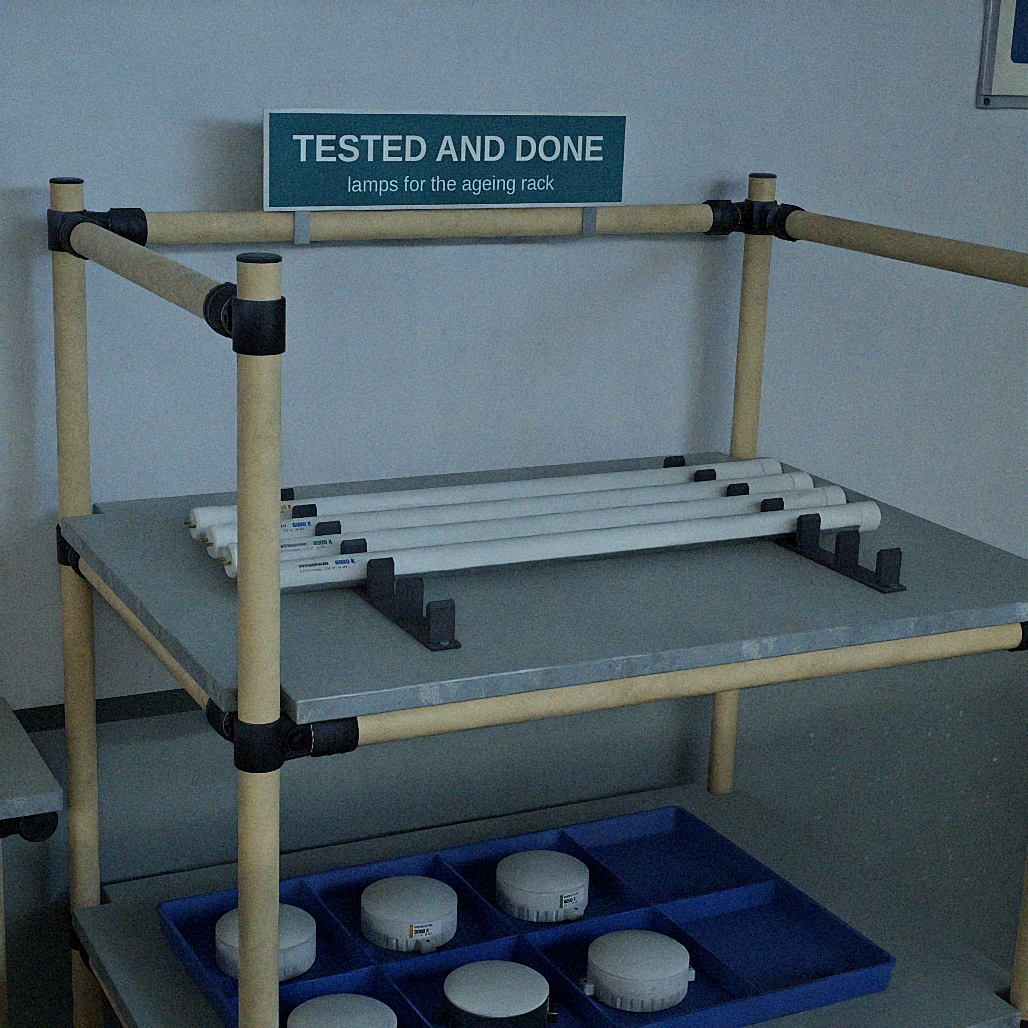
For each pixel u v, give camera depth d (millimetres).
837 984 1617
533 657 1332
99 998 1790
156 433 1748
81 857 1743
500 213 1770
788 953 1703
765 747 2172
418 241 1817
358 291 1802
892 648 1459
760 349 1939
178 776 1846
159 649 1402
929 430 2162
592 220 1810
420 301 1834
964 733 2308
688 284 1966
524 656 1334
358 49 1741
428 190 1722
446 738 1974
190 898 1710
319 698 1240
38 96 1623
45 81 1623
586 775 2068
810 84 1971
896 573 1521
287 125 1647
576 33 1836
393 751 1949
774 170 1978
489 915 1722
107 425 1725
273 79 1712
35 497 1711
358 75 1747
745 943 1718
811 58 1964
